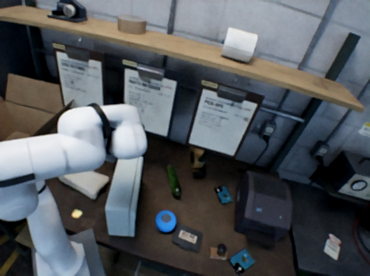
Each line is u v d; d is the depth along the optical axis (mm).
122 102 849
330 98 668
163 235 820
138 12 897
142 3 871
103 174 995
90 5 919
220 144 864
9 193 314
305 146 1112
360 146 1029
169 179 1005
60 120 369
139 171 802
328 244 943
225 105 755
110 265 1253
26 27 1050
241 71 688
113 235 781
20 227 1495
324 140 1061
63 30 735
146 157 1135
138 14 902
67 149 351
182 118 1182
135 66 742
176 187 939
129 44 717
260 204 834
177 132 1249
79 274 604
